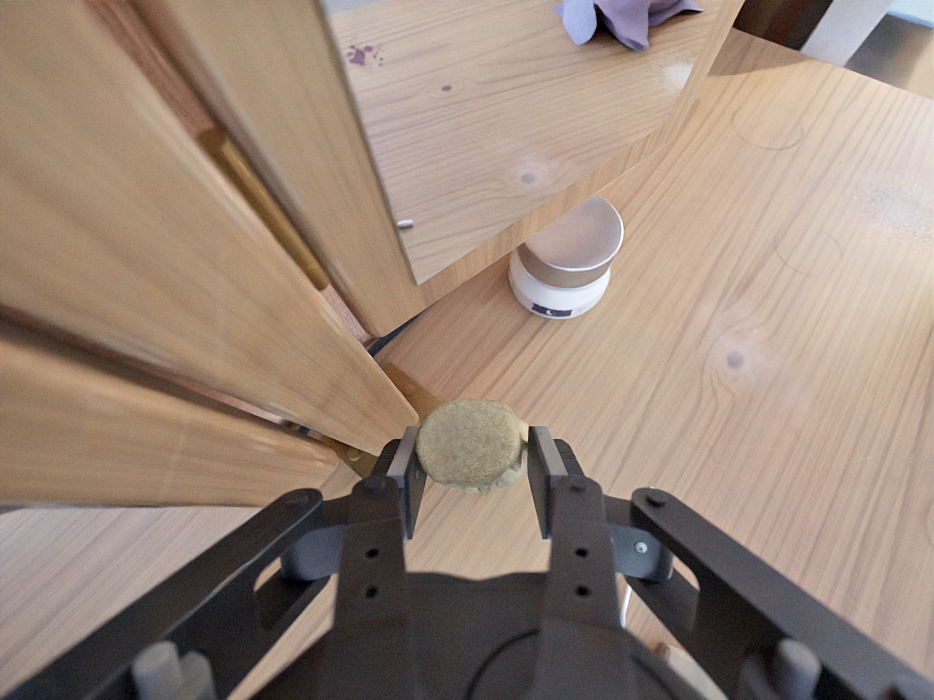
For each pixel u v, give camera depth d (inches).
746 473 8.12
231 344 2.98
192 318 2.58
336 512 3.87
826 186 11.00
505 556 7.65
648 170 11.41
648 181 11.25
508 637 2.43
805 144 11.64
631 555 3.72
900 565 7.41
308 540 3.62
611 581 2.57
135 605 2.60
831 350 9.11
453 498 8.09
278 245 2.90
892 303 9.53
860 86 12.54
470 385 9.02
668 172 11.36
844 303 9.57
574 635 2.10
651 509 3.62
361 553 2.81
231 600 2.84
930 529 7.63
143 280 2.19
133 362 5.13
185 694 2.33
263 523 3.42
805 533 7.66
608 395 8.84
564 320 9.60
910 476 8.01
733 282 9.88
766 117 12.12
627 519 3.77
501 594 2.74
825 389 8.76
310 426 4.82
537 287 8.83
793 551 7.55
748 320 9.47
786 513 7.81
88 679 2.14
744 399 8.72
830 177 11.12
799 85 12.64
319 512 3.71
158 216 2.07
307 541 3.62
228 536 3.26
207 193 2.20
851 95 12.39
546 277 8.17
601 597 2.44
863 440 8.31
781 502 7.89
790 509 7.83
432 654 2.32
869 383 8.78
